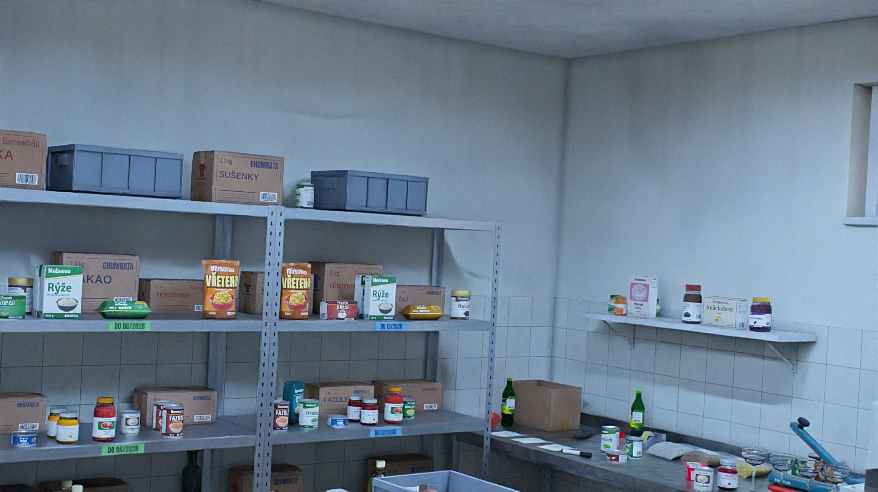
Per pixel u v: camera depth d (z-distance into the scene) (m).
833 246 4.482
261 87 4.769
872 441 3.758
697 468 4.143
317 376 4.980
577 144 5.690
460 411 5.451
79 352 4.359
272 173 4.456
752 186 4.811
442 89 5.317
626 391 5.351
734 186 4.887
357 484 5.123
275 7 4.793
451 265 5.387
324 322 4.456
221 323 4.198
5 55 4.158
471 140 5.428
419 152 5.254
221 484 4.730
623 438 5.196
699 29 4.811
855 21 4.443
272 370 4.326
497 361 5.574
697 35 4.944
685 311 4.820
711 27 4.755
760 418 4.730
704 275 5.001
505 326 5.595
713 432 4.925
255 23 4.741
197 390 4.481
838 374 4.441
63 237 4.307
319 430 4.479
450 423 4.838
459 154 5.390
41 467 4.291
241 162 4.377
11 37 4.168
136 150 4.058
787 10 4.353
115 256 4.238
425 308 4.798
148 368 4.524
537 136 5.670
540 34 5.121
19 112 4.194
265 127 4.787
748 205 4.823
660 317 5.173
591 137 5.611
